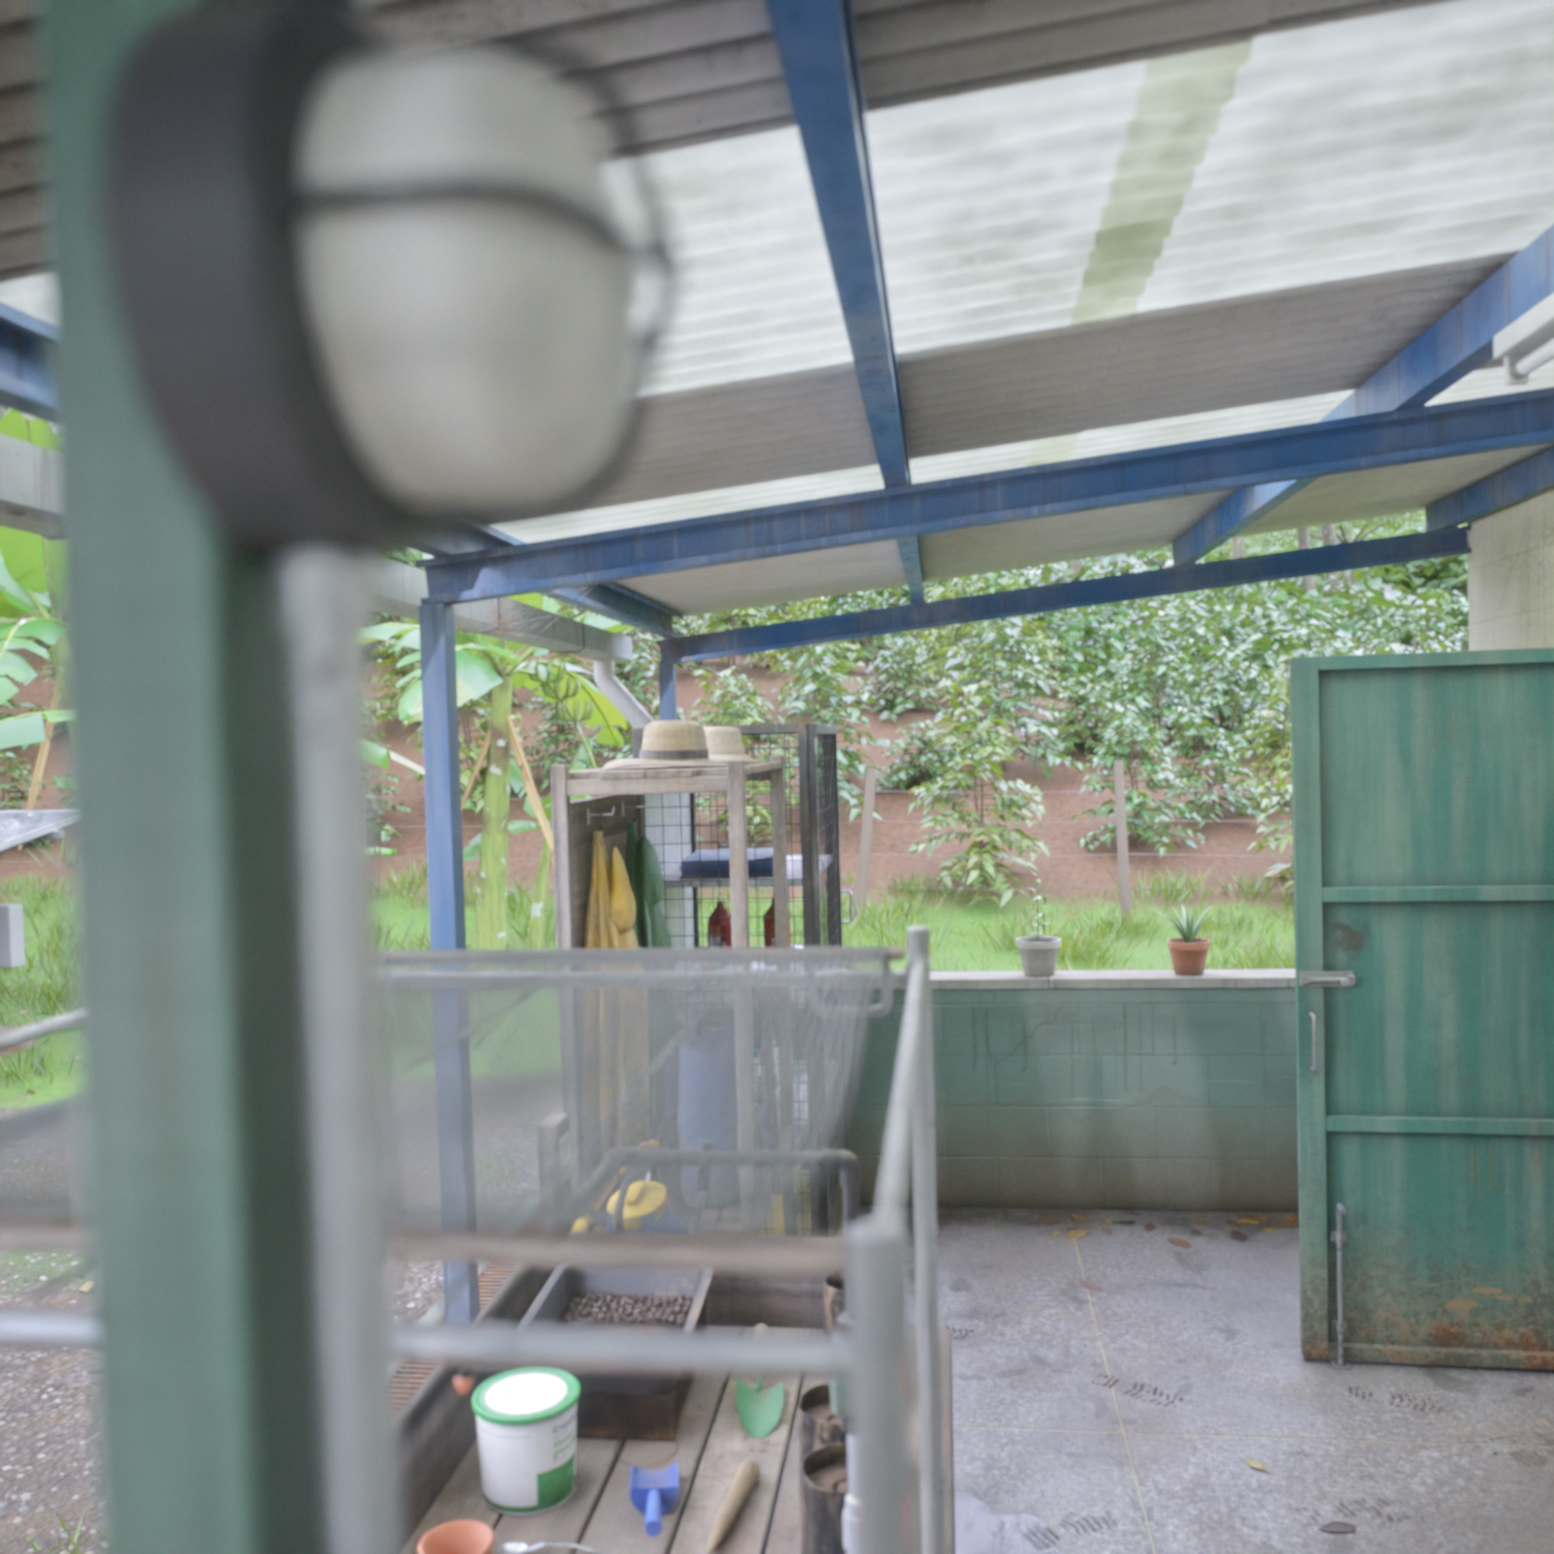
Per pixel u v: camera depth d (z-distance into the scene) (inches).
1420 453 99.69
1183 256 73.07
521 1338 20.05
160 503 11.19
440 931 110.78
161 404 9.96
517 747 384.42
